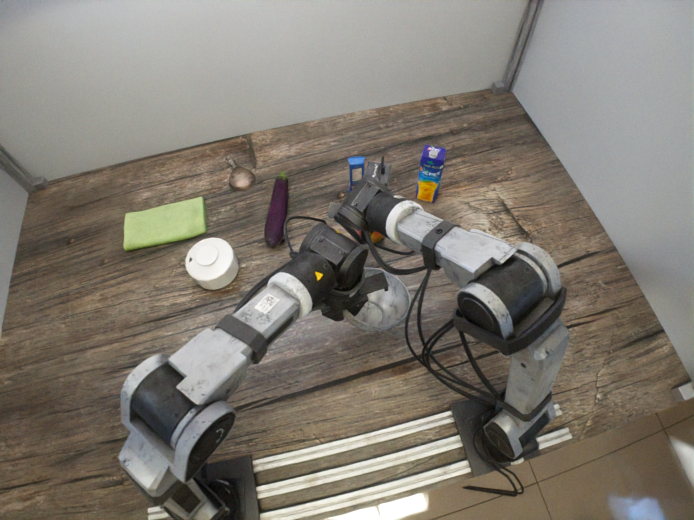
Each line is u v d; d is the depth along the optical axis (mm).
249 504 633
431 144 1049
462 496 1382
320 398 742
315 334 805
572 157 956
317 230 492
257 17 823
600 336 776
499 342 381
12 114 848
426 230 463
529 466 1418
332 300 573
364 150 1046
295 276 431
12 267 909
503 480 1400
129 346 804
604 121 820
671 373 729
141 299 857
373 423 716
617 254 866
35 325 833
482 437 618
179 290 864
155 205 985
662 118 671
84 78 832
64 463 689
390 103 1122
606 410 704
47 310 850
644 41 662
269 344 408
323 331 807
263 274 876
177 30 802
